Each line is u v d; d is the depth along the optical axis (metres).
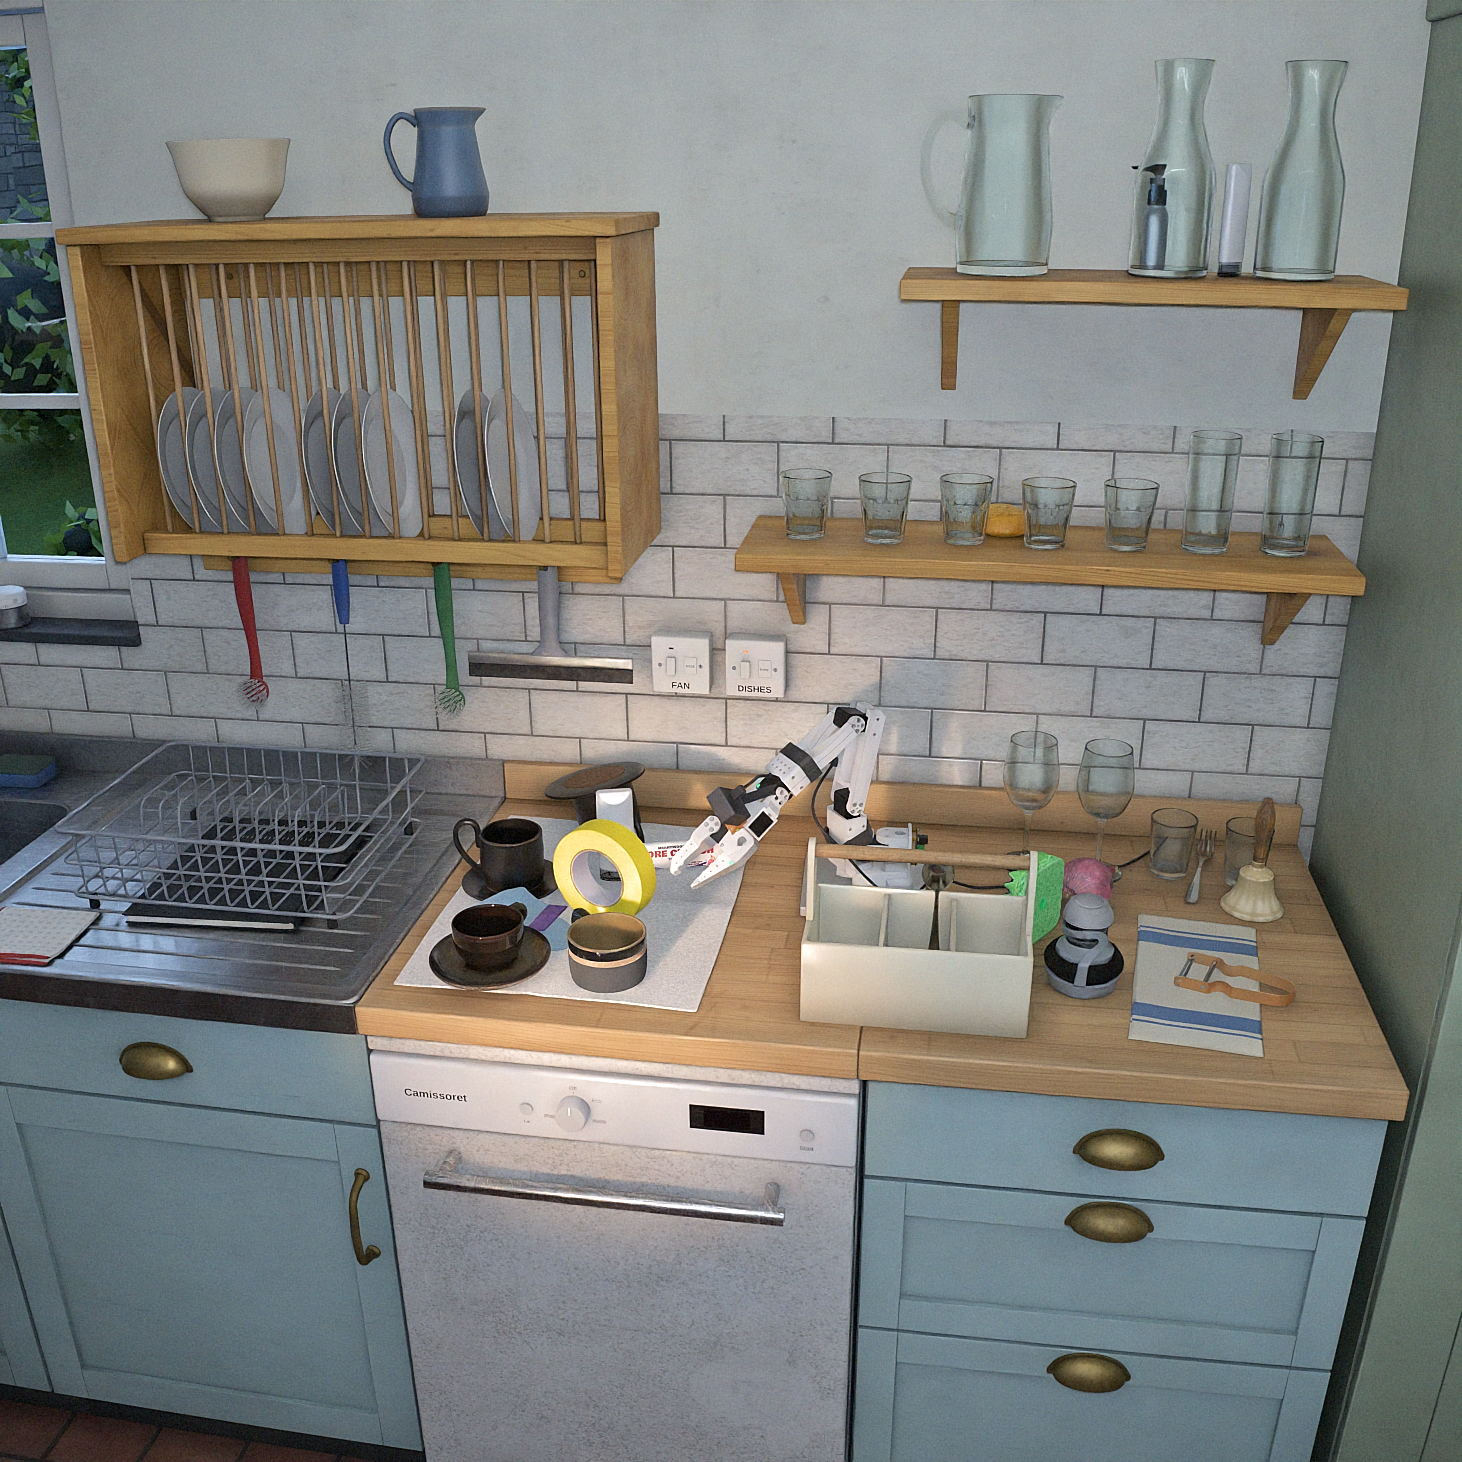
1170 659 2.008
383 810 2.214
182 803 2.182
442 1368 1.912
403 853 2.072
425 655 2.191
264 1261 1.925
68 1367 2.068
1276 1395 1.729
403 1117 1.750
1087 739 2.072
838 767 1.887
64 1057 1.834
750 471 2.003
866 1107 1.684
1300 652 1.974
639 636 2.123
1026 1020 1.606
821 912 1.756
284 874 1.964
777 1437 1.861
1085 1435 1.811
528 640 2.154
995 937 1.731
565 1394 1.893
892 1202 1.706
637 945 1.698
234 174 1.776
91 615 2.339
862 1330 1.790
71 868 2.037
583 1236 1.781
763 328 1.926
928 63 1.770
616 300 1.714
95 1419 2.200
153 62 1.917
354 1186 1.804
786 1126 1.662
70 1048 1.826
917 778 2.138
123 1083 1.834
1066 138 1.777
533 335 1.783
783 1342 1.796
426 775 2.251
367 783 2.123
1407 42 1.672
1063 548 1.839
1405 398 1.727
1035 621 2.019
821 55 1.786
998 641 2.038
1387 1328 1.659
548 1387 1.893
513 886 1.923
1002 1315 1.746
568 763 2.214
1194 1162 1.619
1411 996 1.595
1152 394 1.877
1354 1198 1.604
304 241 1.774
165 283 1.830
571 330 1.774
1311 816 2.061
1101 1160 1.609
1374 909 1.755
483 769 2.231
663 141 1.855
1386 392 1.808
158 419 1.987
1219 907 1.894
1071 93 1.756
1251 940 1.808
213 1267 1.946
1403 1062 1.608
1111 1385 1.733
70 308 2.160
